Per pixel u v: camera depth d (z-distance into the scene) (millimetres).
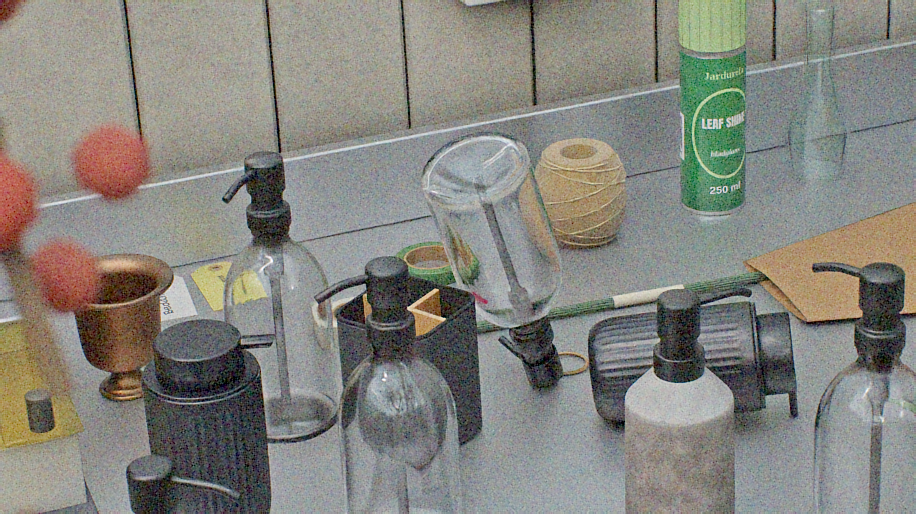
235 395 1499
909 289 1824
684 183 1992
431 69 2001
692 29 1920
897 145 2104
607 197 1916
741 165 1980
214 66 1929
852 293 1821
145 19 1891
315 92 1971
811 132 2119
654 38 2069
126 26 1892
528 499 1589
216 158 1964
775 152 2104
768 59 2118
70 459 1574
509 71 2029
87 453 1676
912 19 2155
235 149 1966
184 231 1938
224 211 1943
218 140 1958
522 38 2020
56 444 1565
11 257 199
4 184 192
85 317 1704
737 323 1628
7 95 1876
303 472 1636
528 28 2018
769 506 1566
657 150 2069
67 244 211
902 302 1407
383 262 1445
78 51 1882
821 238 1918
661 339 1448
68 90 1892
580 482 1606
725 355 1621
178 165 1954
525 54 2028
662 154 2073
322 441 1674
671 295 1441
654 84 2055
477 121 1998
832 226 1957
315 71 1963
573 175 1908
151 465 1285
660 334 1443
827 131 2125
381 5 1959
